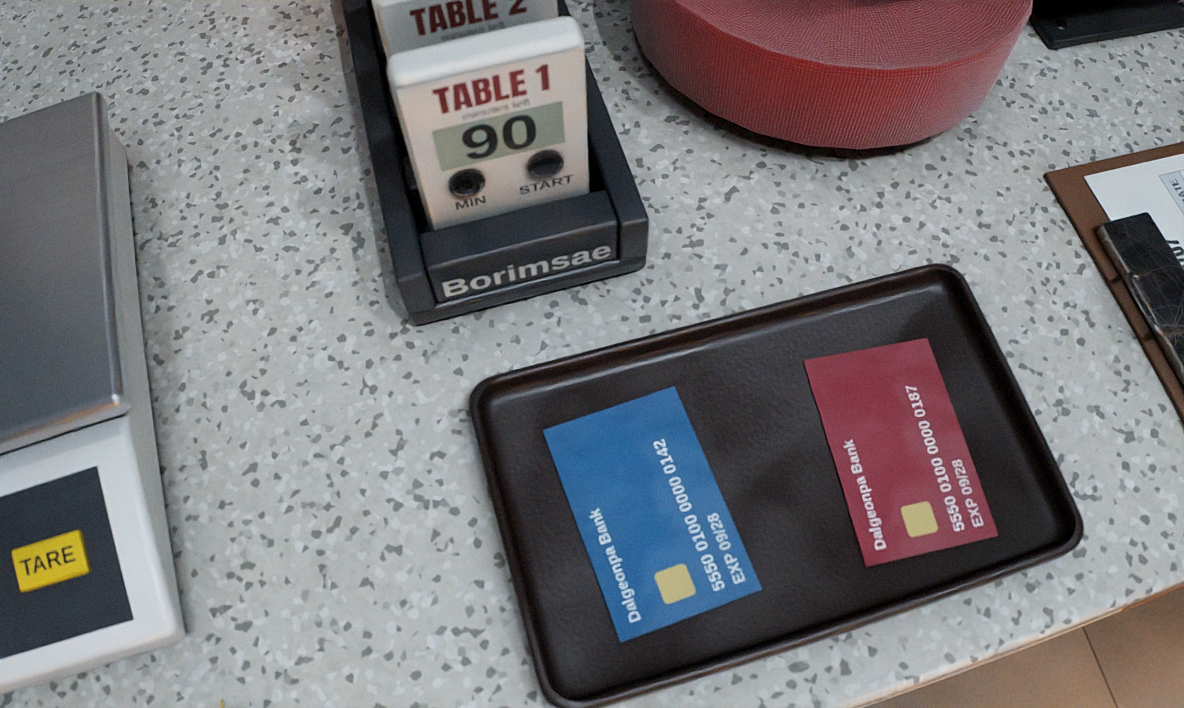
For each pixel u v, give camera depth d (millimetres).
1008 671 1198
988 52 369
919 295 388
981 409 365
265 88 451
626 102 442
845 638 331
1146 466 357
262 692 324
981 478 352
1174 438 362
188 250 409
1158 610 1226
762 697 322
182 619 323
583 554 342
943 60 366
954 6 382
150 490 333
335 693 324
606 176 373
